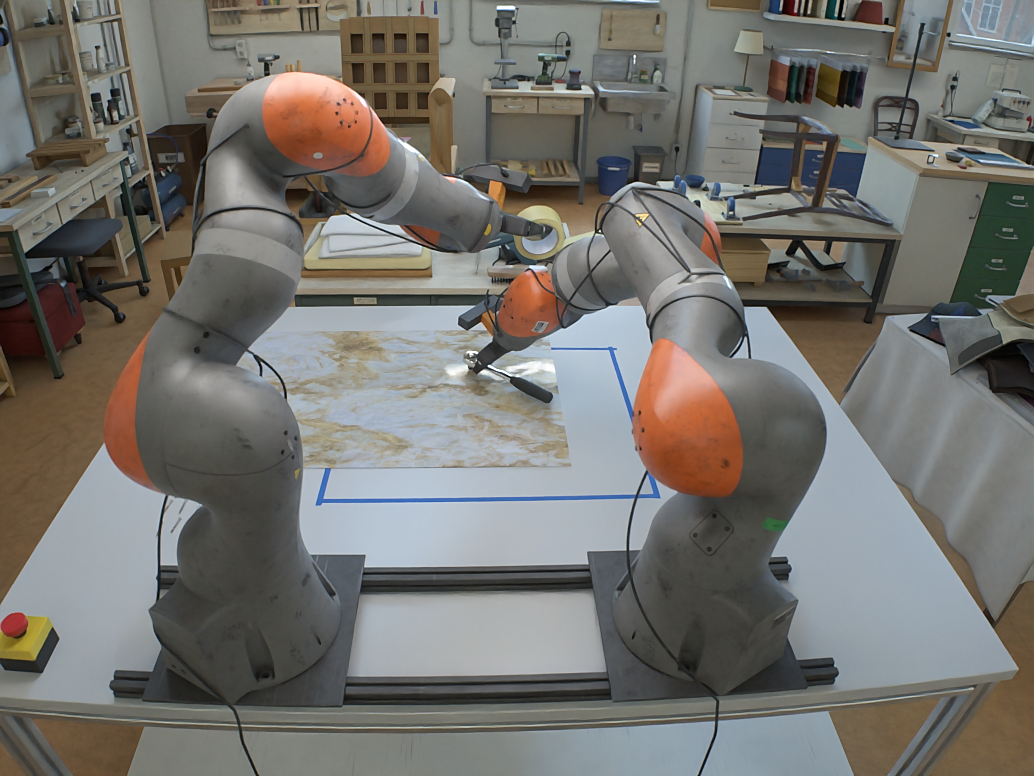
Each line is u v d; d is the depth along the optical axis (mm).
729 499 910
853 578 1178
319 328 1894
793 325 3834
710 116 5203
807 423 804
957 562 2344
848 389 2550
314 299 2099
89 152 3461
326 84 856
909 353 2255
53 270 3991
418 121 3927
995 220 3630
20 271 2914
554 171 5434
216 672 883
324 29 5168
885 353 2375
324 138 861
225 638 890
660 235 1033
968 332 2075
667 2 5156
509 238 2120
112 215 4017
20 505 2478
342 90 870
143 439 765
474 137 5697
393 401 1606
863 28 5011
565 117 5628
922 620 1097
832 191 4164
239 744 1525
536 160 5775
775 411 793
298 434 852
